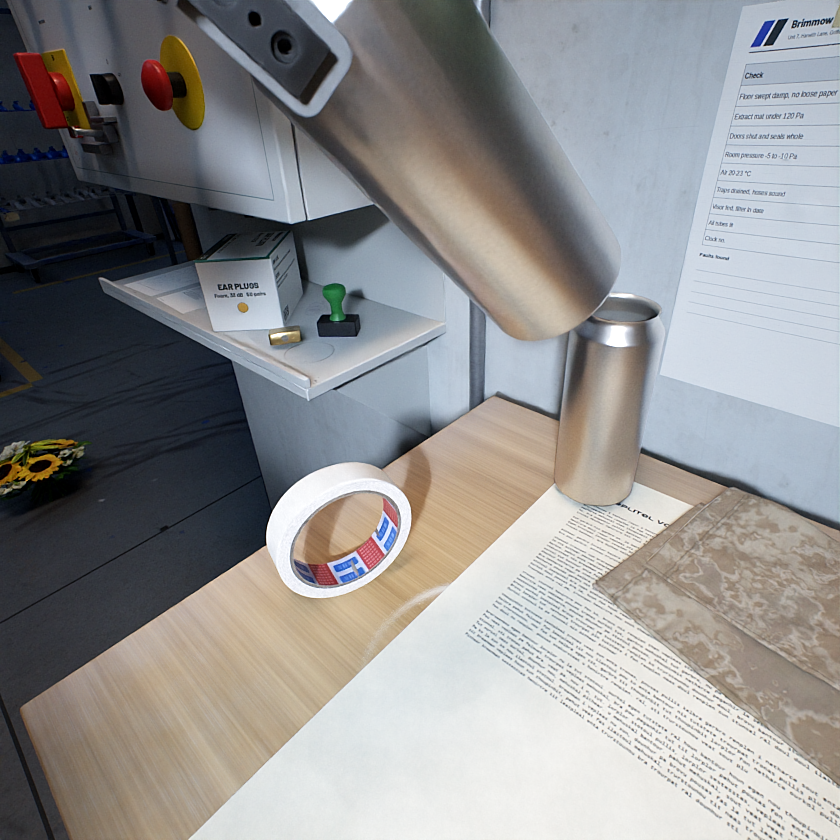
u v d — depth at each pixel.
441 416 0.819
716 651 0.331
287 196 0.500
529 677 0.326
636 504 0.449
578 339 0.380
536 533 0.427
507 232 0.190
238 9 0.122
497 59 0.164
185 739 0.306
